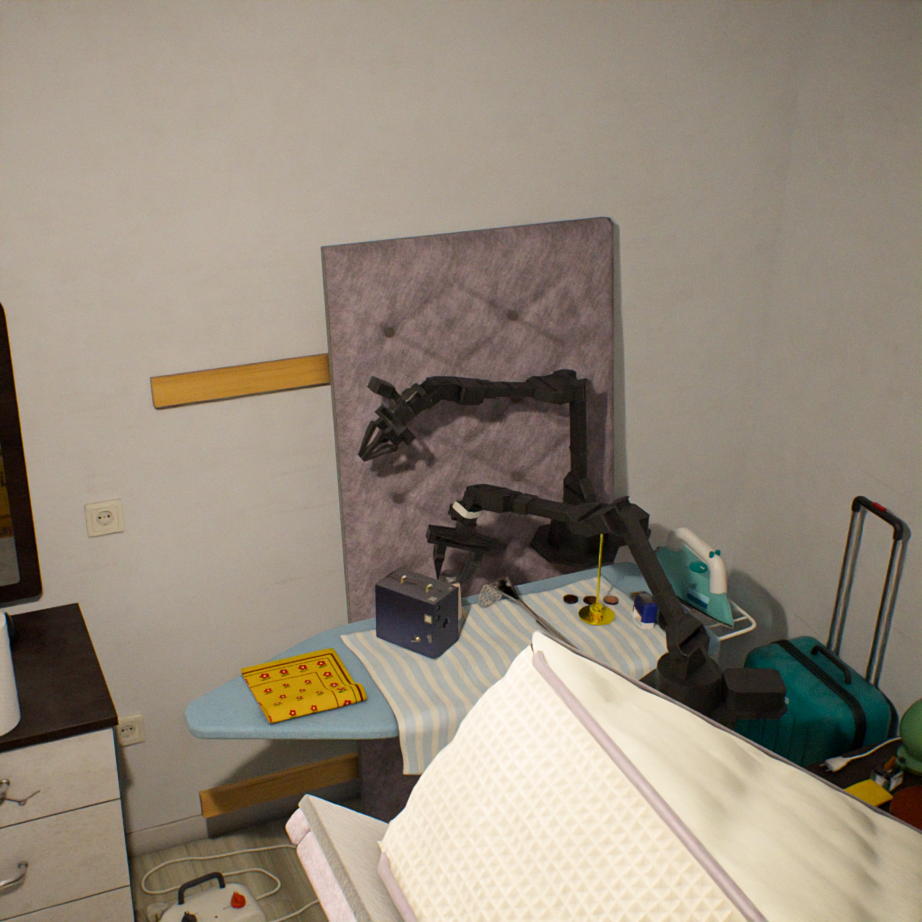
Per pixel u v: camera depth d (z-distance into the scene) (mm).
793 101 3267
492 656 2746
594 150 3099
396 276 2931
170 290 2827
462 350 3049
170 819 3440
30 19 2489
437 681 2663
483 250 3000
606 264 3138
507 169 3028
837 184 3186
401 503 3113
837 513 3390
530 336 3110
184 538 3100
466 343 3049
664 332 3412
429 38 2820
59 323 2760
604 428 3266
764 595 3750
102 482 2954
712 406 3585
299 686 2625
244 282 2887
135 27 2570
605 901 941
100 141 2636
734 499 3769
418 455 3079
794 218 3355
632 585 3013
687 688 2534
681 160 3208
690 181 3245
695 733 1208
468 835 1069
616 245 3237
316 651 2743
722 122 3209
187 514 3076
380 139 2873
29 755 2637
